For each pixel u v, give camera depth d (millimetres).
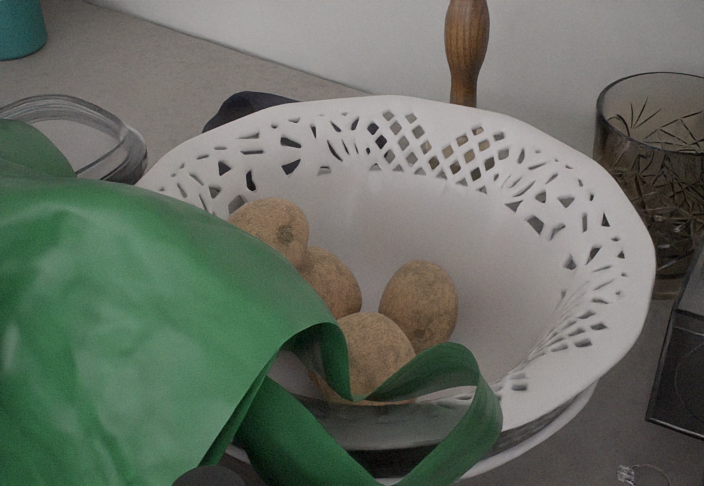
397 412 380
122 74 800
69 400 339
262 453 346
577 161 508
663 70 632
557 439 499
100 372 328
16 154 446
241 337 309
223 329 311
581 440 498
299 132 542
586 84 668
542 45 672
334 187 546
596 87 665
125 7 894
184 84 786
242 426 346
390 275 556
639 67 640
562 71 673
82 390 334
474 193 531
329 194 546
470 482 479
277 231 468
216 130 535
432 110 551
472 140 535
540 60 679
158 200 338
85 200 334
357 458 475
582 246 469
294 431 333
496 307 518
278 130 540
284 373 513
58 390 342
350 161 545
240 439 353
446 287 499
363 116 551
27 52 820
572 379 389
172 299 320
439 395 503
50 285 345
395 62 751
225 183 517
